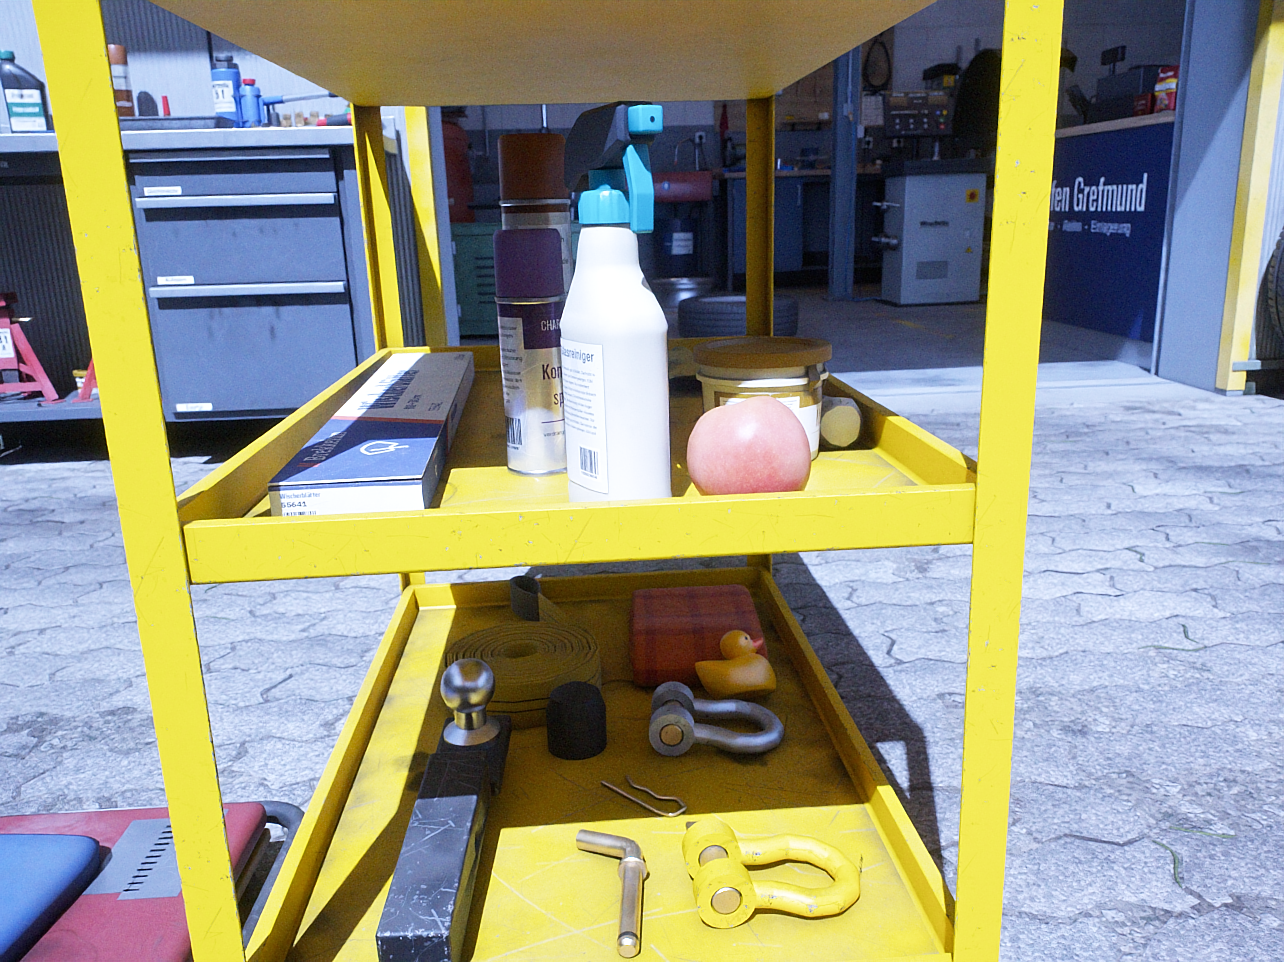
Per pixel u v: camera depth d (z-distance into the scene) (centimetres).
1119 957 92.8
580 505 59.1
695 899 77.3
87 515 242.5
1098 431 298.6
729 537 59.9
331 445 77.1
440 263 317.4
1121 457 268.6
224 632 171.3
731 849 81.7
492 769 93.2
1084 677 146.5
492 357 133.4
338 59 87.2
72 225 52.5
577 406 65.6
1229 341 340.6
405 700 115.0
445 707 113.0
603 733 102.5
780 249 836.0
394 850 88.1
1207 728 131.9
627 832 89.5
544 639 117.4
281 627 172.5
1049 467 260.8
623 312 62.1
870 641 159.8
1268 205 330.0
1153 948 93.8
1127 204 409.5
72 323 311.1
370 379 108.2
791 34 81.1
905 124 674.7
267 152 256.5
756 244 133.6
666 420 65.0
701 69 99.7
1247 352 340.3
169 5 63.4
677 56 90.8
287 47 80.3
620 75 102.4
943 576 187.2
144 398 55.0
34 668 159.6
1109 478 248.8
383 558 58.6
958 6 863.3
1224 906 99.1
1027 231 56.3
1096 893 101.3
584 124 62.2
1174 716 134.9
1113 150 418.0
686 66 97.3
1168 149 379.9
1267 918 97.3
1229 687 142.4
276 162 259.7
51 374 314.6
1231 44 332.8
